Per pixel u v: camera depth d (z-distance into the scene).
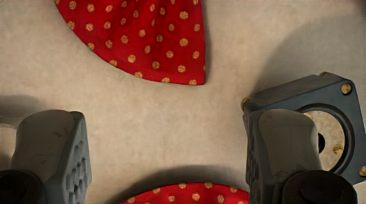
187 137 0.259
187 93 0.256
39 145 0.120
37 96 0.248
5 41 0.242
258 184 0.120
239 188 0.266
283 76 0.260
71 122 0.127
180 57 0.244
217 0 0.251
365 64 0.265
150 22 0.239
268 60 0.258
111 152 0.256
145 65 0.243
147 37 0.241
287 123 0.124
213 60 0.255
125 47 0.238
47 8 0.242
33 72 0.246
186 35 0.243
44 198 0.113
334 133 0.229
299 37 0.259
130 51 0.239
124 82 0.252
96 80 0.250
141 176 0.259
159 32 0.245
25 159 0.118
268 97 0.231
